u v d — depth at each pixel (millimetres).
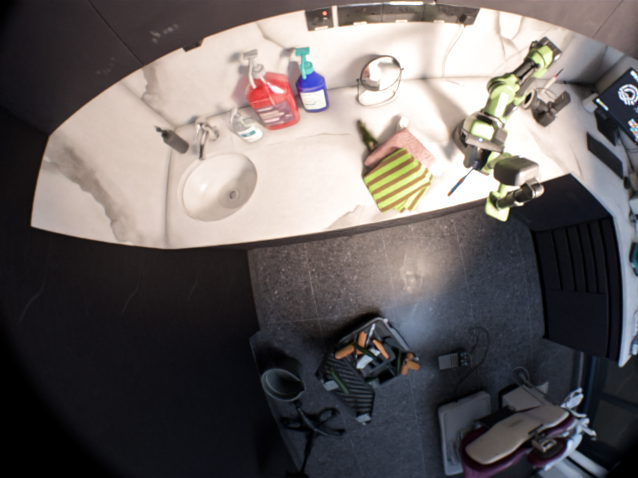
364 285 1568
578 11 253
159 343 503
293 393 1114
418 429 1100
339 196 809
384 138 882
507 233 1666
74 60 158
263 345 1392
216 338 859
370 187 811
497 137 334
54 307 162
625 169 841
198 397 597
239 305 1210
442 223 1710
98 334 271
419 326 1453
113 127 514
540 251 1486
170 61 571
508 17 629
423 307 1502
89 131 400
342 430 1102
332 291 1553
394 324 1465
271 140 884
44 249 190
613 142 890
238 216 784
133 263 535
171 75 629
